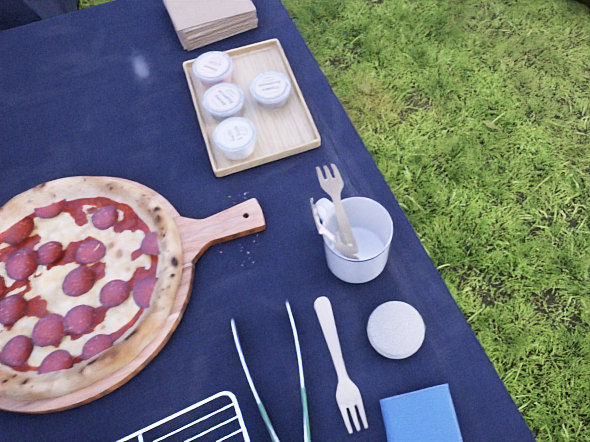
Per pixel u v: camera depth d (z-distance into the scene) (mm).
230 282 727
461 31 2026
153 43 969
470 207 1637
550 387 1357
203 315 702
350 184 815
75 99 896
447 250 1543
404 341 666
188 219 759
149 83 917
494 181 1678
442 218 1604
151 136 857
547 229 1592
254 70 930
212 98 855
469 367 672
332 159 839
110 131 861
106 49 959
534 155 1746
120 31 984
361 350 682
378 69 1922
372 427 634
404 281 732
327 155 843
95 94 902
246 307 709
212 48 965
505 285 1503
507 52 1995
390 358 677
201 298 714
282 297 717
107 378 642
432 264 748
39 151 838
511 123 1784
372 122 1791
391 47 1962
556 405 1335
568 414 1325
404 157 1721
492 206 1637
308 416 639
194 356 673
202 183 811
